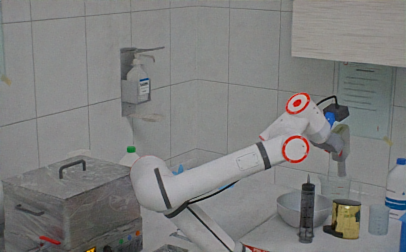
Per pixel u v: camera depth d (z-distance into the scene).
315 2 2.265
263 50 2.799
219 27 2.903
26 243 1.995
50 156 2.350
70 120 2.406
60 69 2.330
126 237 2.114
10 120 2.180
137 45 2.654
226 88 2.944
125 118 2.658
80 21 2.376
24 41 2.181
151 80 2.760
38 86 2.258
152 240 2.308
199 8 2.943
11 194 1.991
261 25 2.782
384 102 2.537
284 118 1.926
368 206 2.643
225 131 2.992
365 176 2.645
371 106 2.570
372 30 2.170
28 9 2.175
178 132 2.973
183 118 2.989
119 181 2.046
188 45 2.940
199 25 2.961
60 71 2.331
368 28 2.176
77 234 1.924
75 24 2.358
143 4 2.648
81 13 2.375
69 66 2.364
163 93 2.840
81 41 2.395
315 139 1.978
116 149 2.639
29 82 2.223
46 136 2.321
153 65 2.757
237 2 2.826
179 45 2.885
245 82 2.881
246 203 2.665
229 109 2.956
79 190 1.930
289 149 1.810
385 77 2.516
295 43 2.338
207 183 1.789
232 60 2.897
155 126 2.827
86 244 1.963
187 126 3.024
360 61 2.214
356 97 2.598
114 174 2.075
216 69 2.955
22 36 2.171
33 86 2.240
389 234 2.380
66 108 2.381
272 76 2.799
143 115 2.643
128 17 2.586
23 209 1.935
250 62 2.847
